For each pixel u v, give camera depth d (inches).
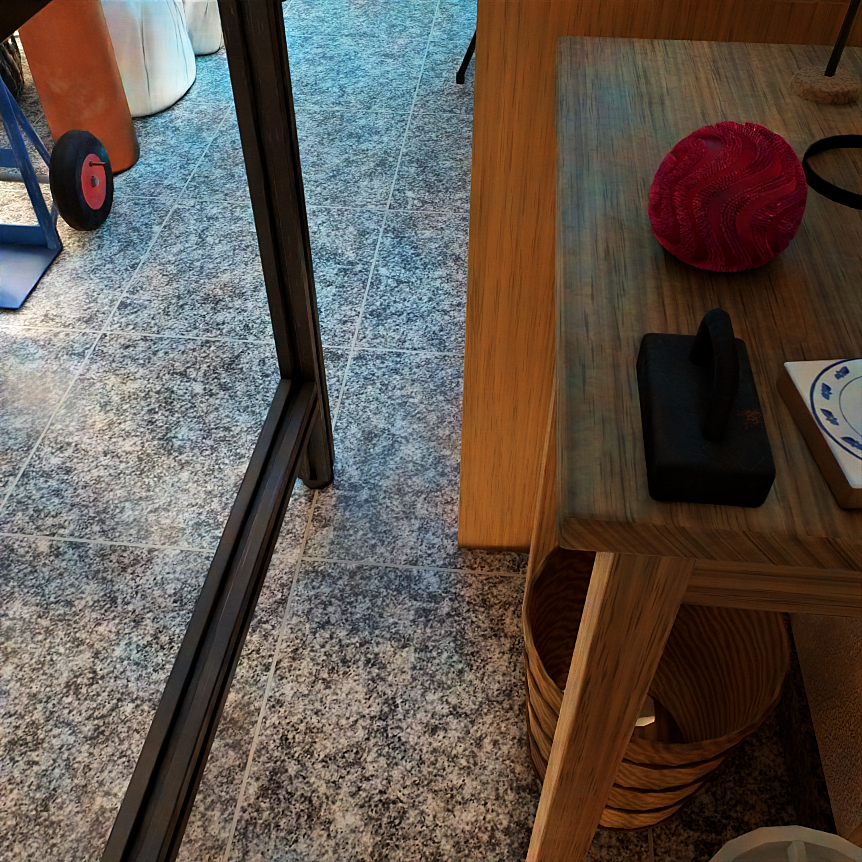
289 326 43.22
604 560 16.33
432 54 95.81
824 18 26.99
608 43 25.16
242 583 36.28
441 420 55.59
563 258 17.57
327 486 51.68
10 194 75.01
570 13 27.61
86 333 61.74
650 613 16.49
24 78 91.43
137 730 41.01
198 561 47.85
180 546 48.57
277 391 44.54
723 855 15.15
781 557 13.02
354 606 45.82
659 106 22.32
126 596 46.25
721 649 36.55
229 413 56.04
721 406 12.34
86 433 54.76
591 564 36.76
